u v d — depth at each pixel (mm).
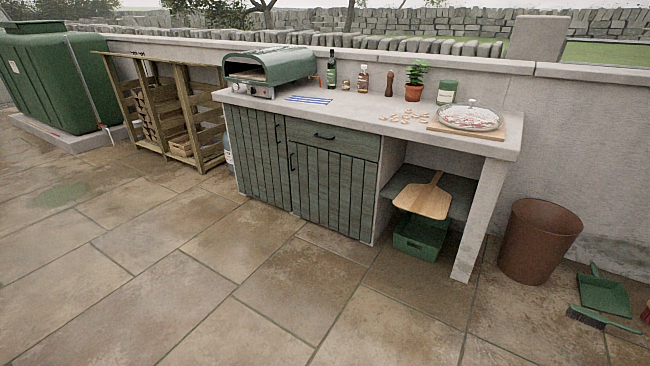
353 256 1947
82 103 3334
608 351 1397
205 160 2956
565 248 1557
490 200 1452
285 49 2044
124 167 3050
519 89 1653
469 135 1364
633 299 1642
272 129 1998
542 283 1725
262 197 2397
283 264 1889
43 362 1363
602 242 1764
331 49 2034
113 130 3594
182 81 2464
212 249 2009
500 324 1522
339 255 1962
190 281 1774
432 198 1717
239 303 1641
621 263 1759
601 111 1507
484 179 1423
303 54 2092
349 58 2072
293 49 2079
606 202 1666
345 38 3831
